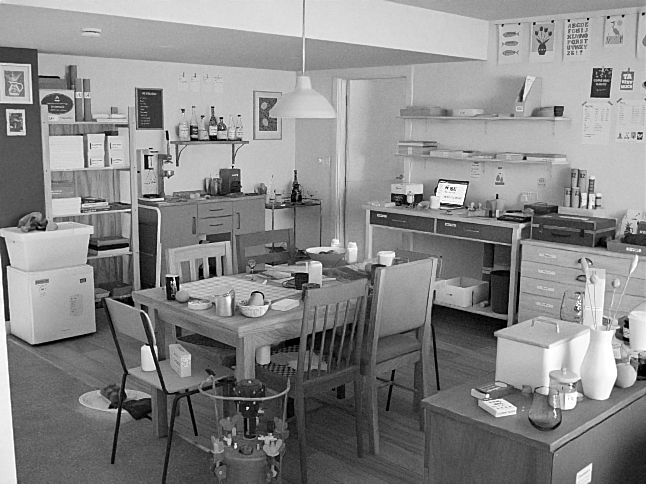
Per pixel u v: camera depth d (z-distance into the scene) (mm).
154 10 3726
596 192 5306
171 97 6479
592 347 2130
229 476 2707
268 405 4109
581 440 1953
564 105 5410
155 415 3661
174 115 6525
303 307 3304
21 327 5190
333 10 4601
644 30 4913
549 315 4904
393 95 7508
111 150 5836
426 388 3761
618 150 5154
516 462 1926
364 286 3324
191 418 3664
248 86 7061
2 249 5284
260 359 3404
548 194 5585
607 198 5252
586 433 1970
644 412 2259
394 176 7680
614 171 5192
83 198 5826
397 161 7681
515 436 1908
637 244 4647
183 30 4165
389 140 7556
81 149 5632
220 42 4786
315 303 3104
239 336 2978
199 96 6684
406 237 6625
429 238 6458
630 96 5049
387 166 7587
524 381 2200
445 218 5483
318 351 3624
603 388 2119
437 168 6312
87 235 5334
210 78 6742
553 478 1863
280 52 5437
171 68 6440
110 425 3802
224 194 6711
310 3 4460
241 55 5714
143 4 3678
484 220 5238
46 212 5475
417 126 6417
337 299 3182
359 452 3471
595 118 5249
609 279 4573
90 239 5949
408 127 6470
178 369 3270
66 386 4350
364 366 3494
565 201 5268
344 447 3586
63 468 3317
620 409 2152
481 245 6075
